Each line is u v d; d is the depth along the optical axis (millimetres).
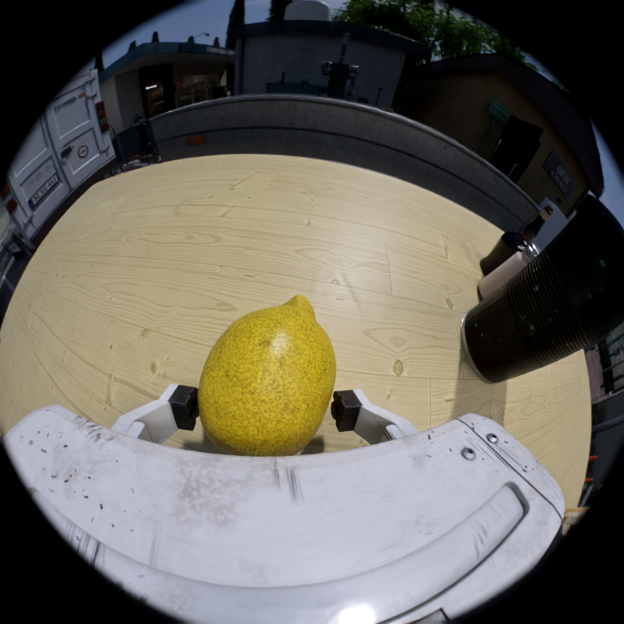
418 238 251
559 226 814
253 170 298
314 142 592
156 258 180
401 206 292
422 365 160
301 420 72
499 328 129
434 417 138
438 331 180
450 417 138
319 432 126
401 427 70
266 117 493
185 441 107
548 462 94
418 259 227
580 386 166
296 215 236
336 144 590
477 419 59
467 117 1609
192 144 558
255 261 191
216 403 67
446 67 1215
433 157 538
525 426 131
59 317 118
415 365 159
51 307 118
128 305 149
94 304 140
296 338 84
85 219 212
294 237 214
